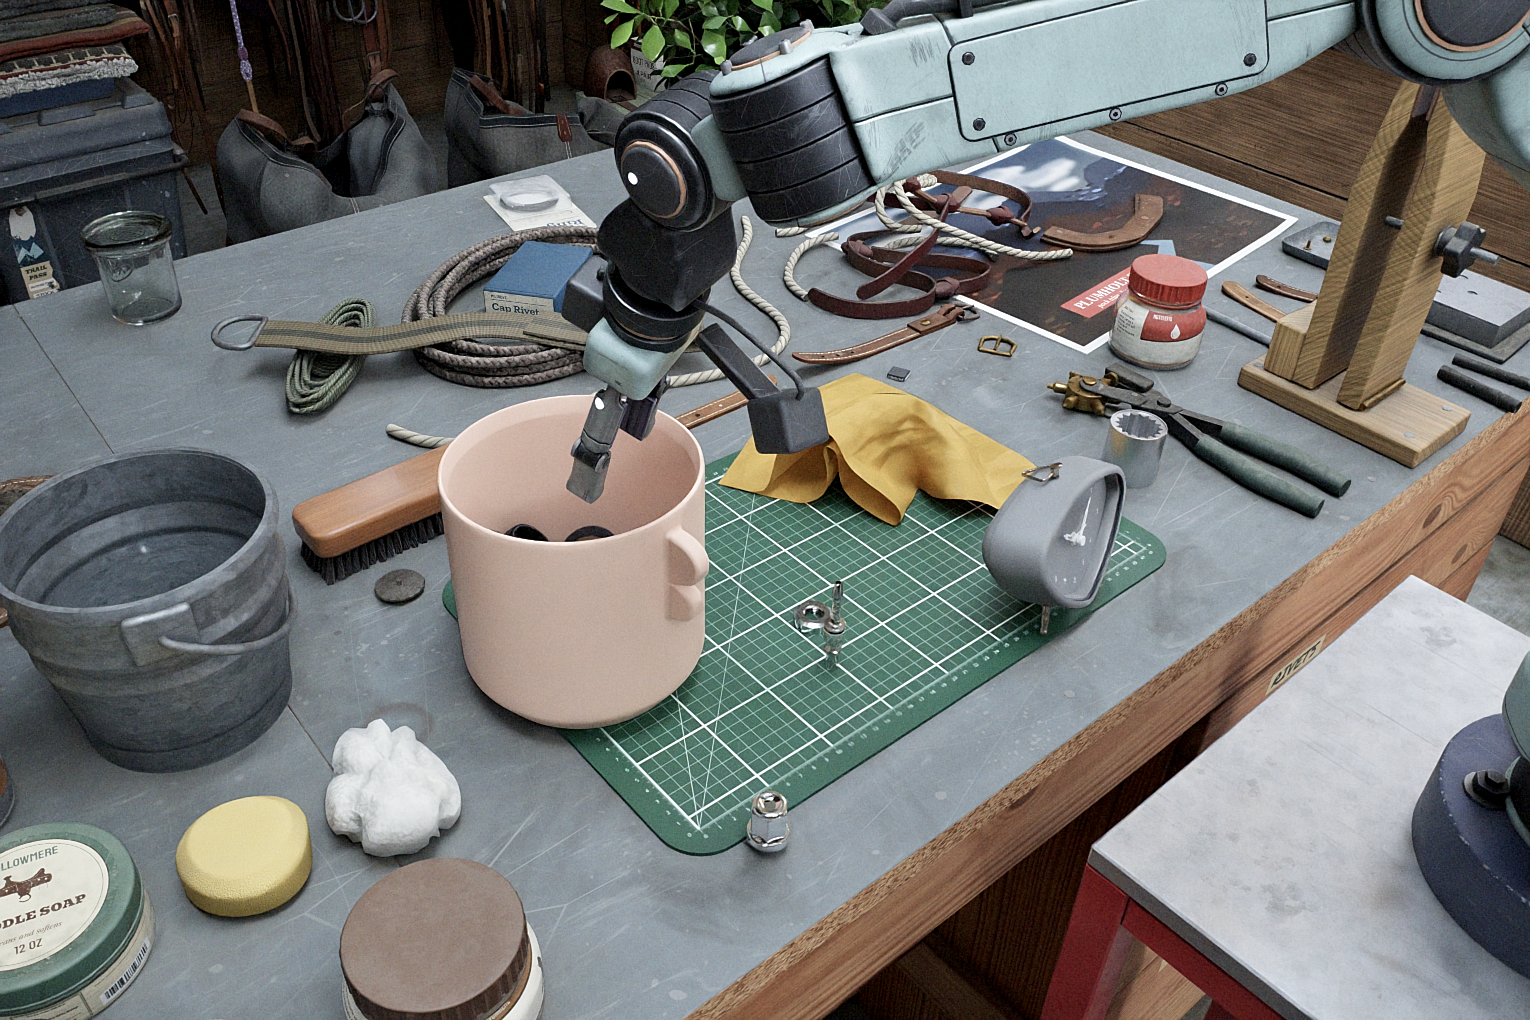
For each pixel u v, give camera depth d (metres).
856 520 0.917
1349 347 1.070
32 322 1.135
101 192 2.931
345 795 0.652
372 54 3.421
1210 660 0.902
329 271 1.235
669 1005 0.598
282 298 1.185
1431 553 1.201
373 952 0.545
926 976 1.420
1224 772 0.720
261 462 0.961
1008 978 1.324
